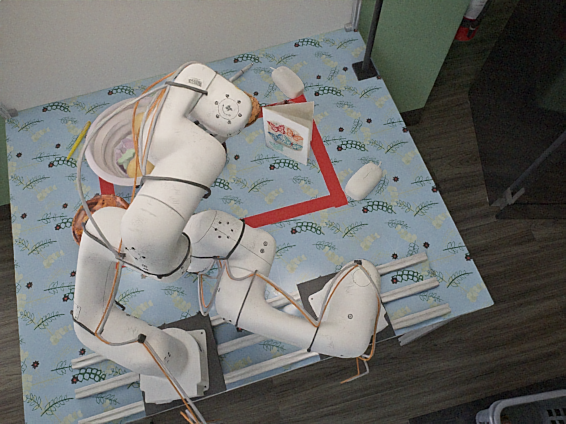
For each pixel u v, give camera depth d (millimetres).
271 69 1358
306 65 1360
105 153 1217
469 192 2086
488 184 2042
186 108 643
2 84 1224
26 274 1124
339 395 1758
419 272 1096
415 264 1101
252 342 1023
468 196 2078
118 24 1163
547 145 1569
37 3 1049
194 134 634
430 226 1142
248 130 1274
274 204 1180
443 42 1742
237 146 1254
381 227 1145
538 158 1633
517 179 1785
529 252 1964
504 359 1792
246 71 1358
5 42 1114
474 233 2006
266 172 1219
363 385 1770
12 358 1851
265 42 1371
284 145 1214
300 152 1179
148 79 1357
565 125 1466
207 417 1741
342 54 1373
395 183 1194
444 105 2282
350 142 1248
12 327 1902
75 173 1235
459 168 2137
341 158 1229
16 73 1205
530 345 1810
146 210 589
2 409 1775
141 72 1332
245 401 1760
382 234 1138
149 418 1746
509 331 1834
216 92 663
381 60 1747
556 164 1545
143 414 988
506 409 1714
